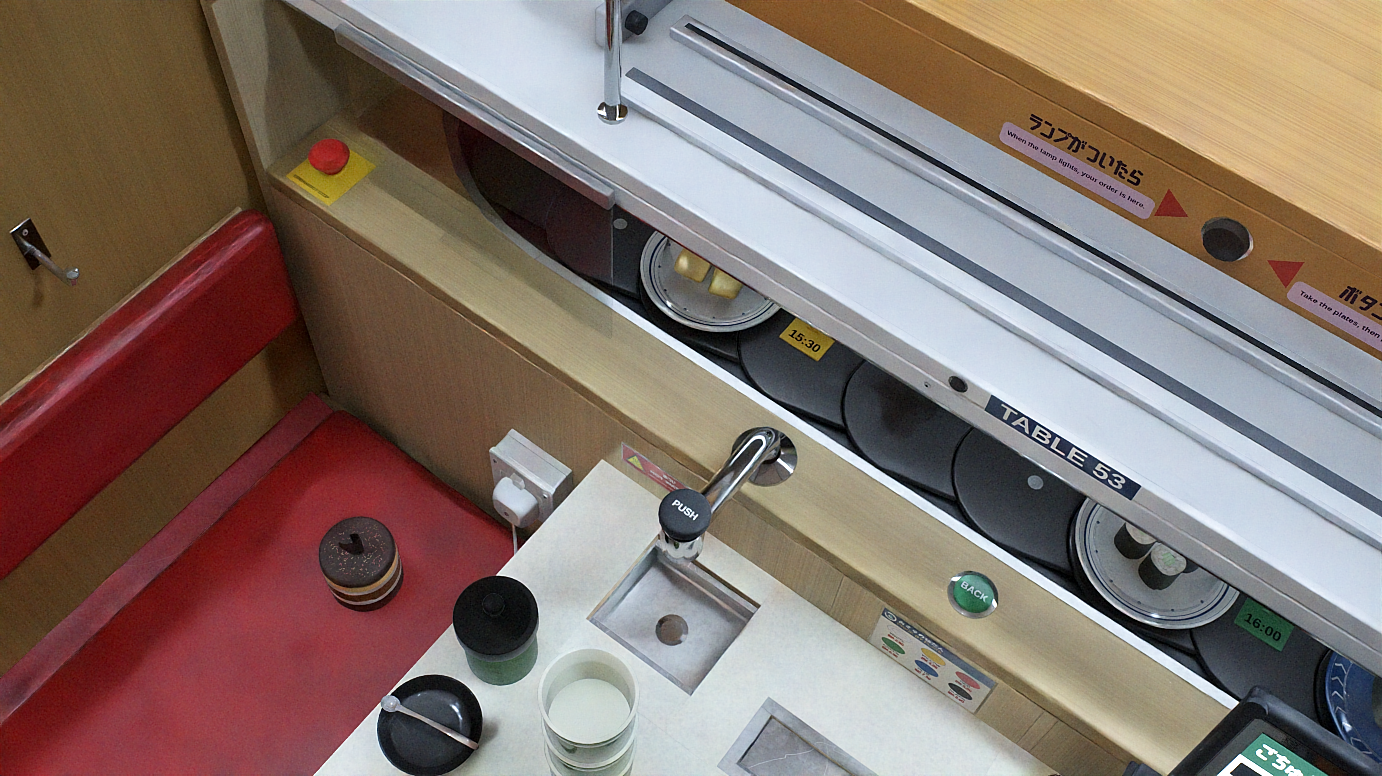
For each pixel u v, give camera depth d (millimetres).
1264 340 971
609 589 1198
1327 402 948
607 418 1201
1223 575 896
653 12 1139
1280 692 1070
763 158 1060
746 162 1057
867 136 1064
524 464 1340
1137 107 749
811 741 1129
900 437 1188
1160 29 788
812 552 1131
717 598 1246
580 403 1216
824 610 1194
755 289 1013
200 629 1443
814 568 1147
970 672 1095
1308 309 758
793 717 1140
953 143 1081
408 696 1120
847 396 1209
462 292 1233
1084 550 1116
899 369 969
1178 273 1018
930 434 1191
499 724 1123
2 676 1436
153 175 1223
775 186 1035
